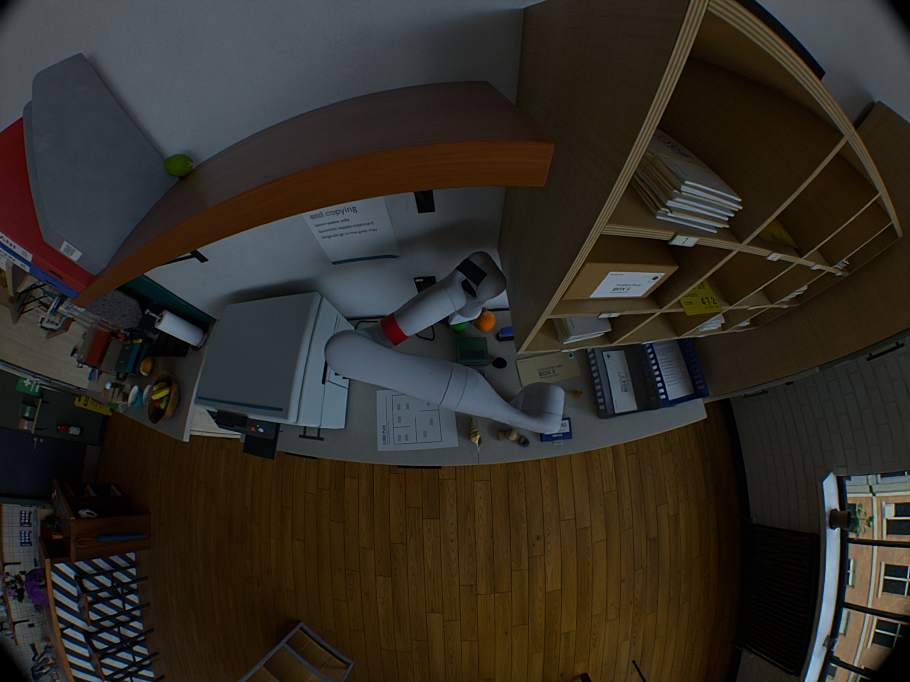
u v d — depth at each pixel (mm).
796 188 68
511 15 154
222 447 1383
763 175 97
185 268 528
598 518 1060
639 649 504
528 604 851
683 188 126
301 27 142
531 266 332
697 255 212
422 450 680
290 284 691
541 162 124
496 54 205
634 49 61
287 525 1132
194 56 114
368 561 1041
